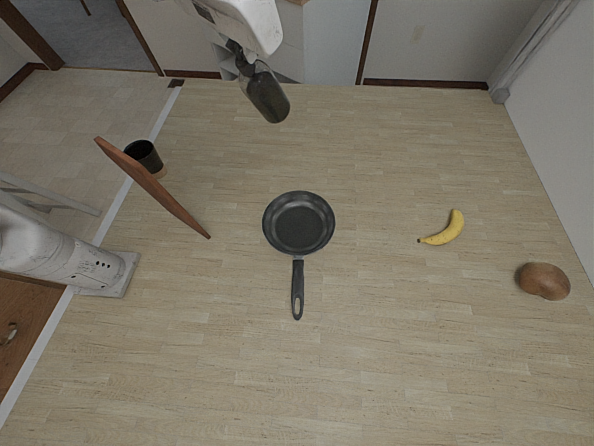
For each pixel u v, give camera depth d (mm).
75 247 459
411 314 542
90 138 1824
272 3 271
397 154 770
